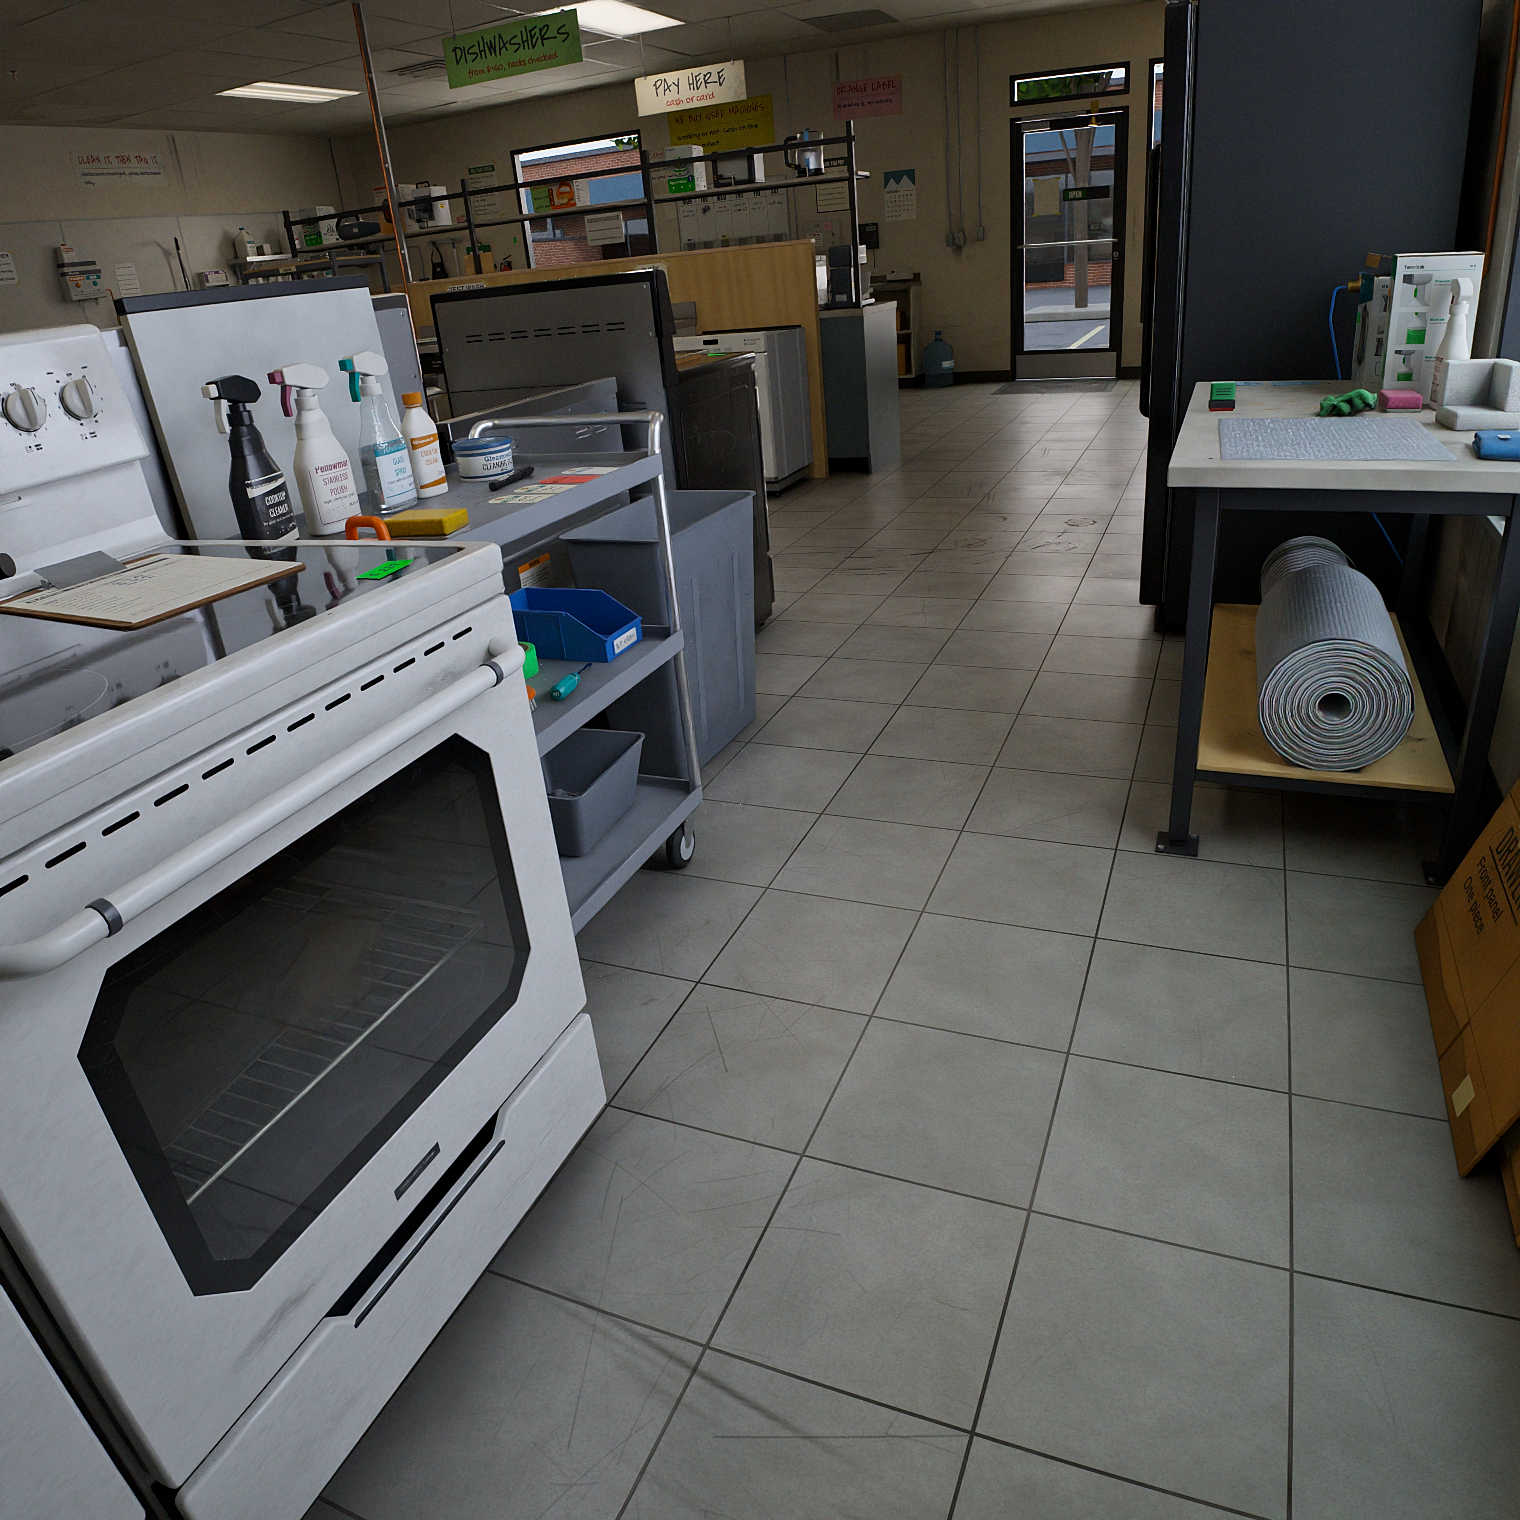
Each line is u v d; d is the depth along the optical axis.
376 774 1.083
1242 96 2.645
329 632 0.996
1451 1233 1.310
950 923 2.043
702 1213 1.466
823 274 6.004
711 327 5.995
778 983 1.922
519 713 1.304
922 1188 1.472
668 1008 1.884
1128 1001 1.788
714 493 2.836
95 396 1.302
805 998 1.877
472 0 6.219
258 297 1.734
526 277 6.303
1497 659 1.811
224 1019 1.240
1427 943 1.795
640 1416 1.202
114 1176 0.836
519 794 1.320
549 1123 1.452
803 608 3.912
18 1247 0.776
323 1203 1.064
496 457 2.002
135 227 8.939
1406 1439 1.084
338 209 11.010
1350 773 2.022
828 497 5.618
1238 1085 1.588
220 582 1.170
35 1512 0.788
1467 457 1.747
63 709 0.843
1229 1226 1.362
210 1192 1.191
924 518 5.015
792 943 2.030
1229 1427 1.123
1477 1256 1.275
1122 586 3.832
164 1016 1.254
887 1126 1.584
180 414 1.616
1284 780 2.060
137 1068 1.168
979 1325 1.271
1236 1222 1.366
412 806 1.394
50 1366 0.797
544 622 2.078
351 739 1.046
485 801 1.260
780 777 2.674
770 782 2.654
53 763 0.756
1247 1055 1.643
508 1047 1.345
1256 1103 1.551
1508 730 2.090
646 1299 1.347
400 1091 1.174
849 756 2.749
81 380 1.291
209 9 5.674
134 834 0.832
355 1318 1.122
